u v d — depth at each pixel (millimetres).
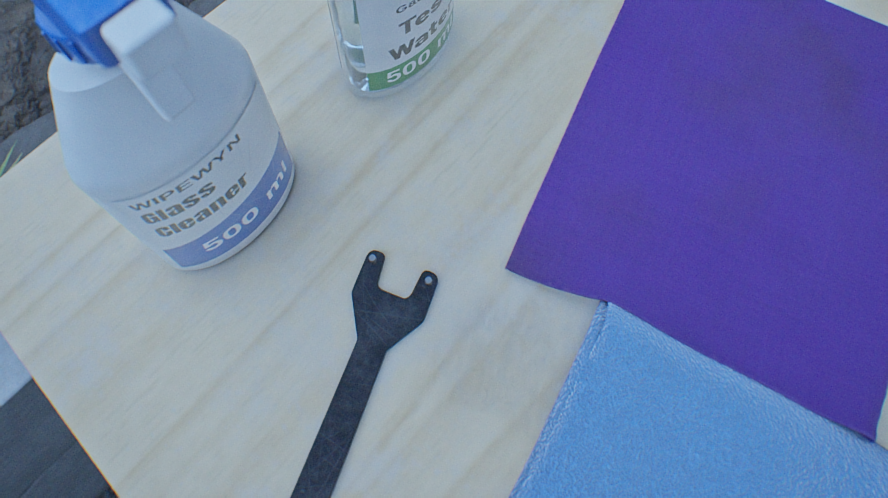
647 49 437
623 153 398
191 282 361
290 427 323
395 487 309
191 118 262
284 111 417
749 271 359
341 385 330
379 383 334
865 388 318
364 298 352
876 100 414
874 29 444
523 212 381
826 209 376
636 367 320
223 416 326
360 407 325
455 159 398
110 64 178
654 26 445
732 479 300
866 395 315
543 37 445
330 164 397
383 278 362
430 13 374
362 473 312
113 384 333
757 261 362
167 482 310
